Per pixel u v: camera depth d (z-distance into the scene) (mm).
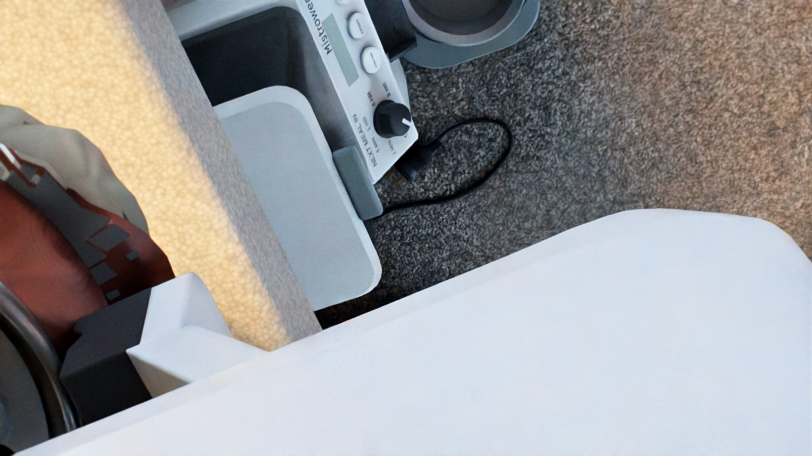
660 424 78
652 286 92
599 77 1337
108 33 294
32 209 156
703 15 1307
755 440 73
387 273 1448
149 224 321
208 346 133
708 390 79
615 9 1299
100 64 298
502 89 1338
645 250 97
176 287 152
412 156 1355
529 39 1311
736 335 83
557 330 92
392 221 1413
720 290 88
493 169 1384
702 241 95
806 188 1421
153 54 305
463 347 95
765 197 1424
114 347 144
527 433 83
